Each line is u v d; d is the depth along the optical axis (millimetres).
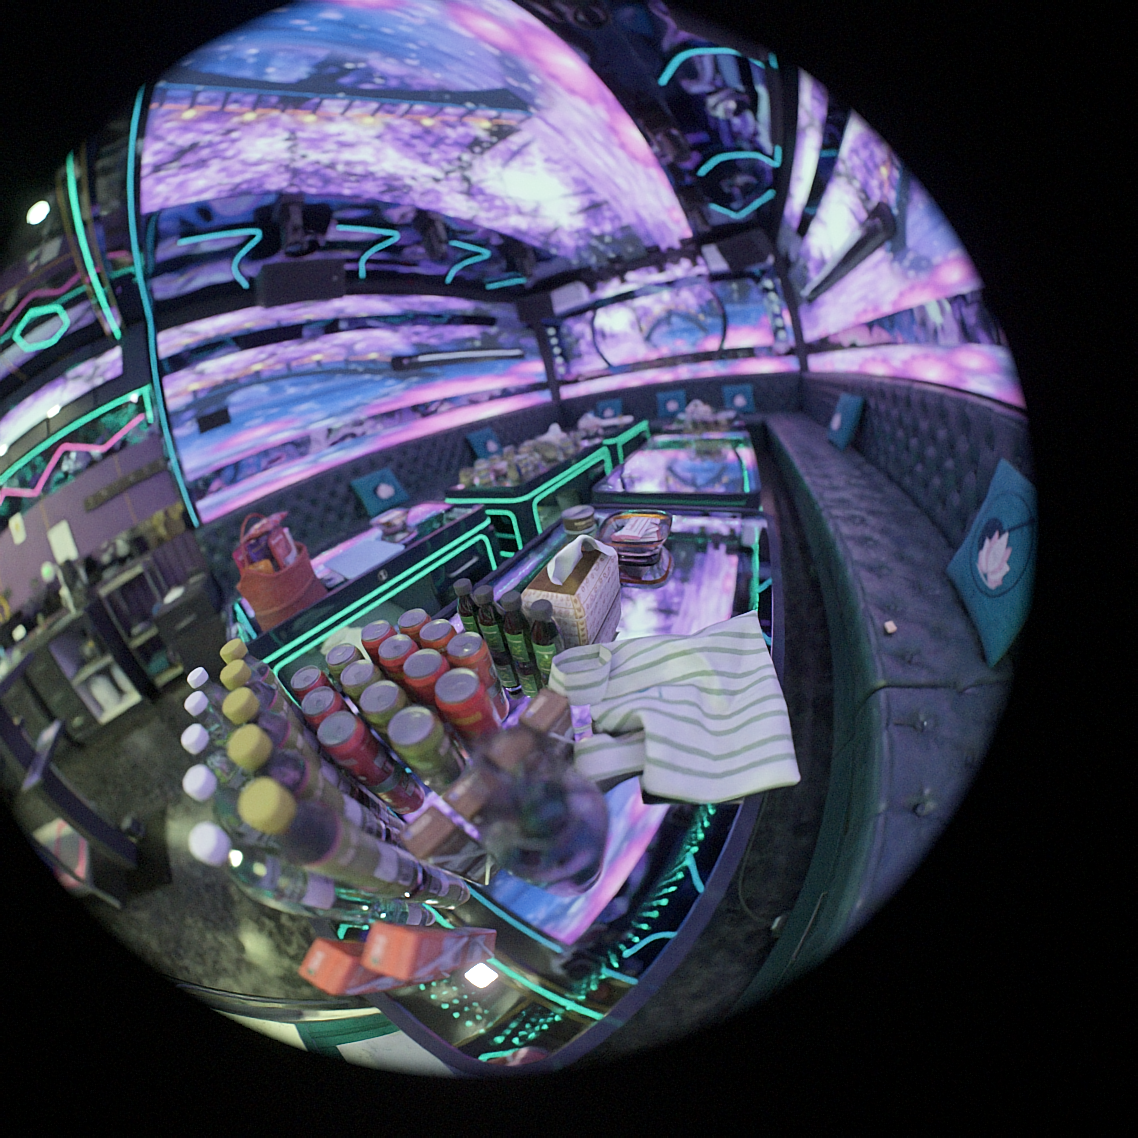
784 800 347
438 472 3471
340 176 1060
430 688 378
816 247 888
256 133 406
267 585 950
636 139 905
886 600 343
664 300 3360
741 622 351
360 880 140
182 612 1301
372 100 499
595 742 290
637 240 2685
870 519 593
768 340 2610
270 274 1467
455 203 1754
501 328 4321
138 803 460
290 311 2250
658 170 1237
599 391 4780
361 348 2853
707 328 3153
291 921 270
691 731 258
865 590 411
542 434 4829
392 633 503
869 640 314
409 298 3167
